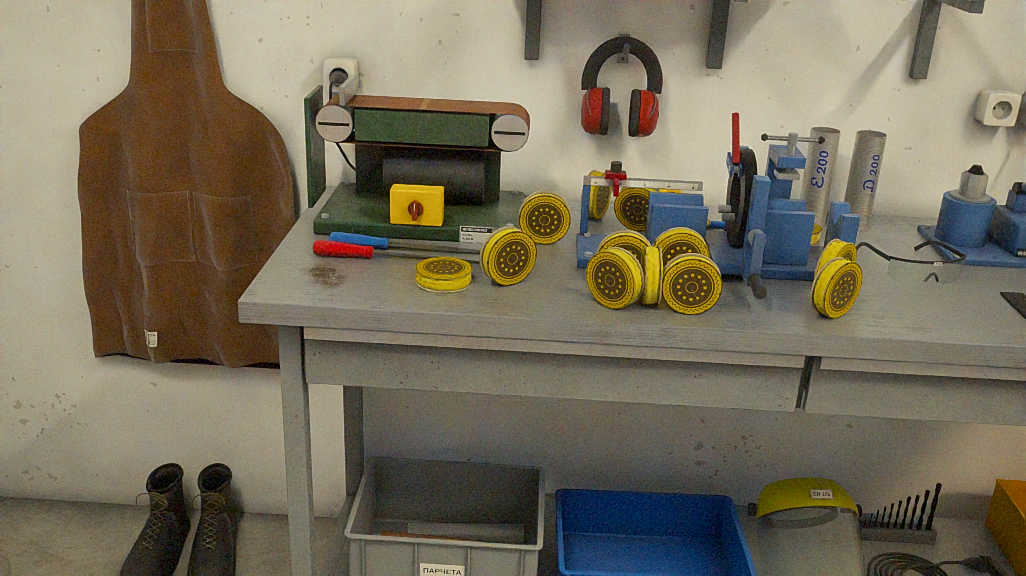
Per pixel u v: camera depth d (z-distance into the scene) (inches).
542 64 83.97
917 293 71.04
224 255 89.97
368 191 83.02
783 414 95.79
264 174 88.56
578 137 86.25
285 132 87.41
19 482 103.45
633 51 81.10
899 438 96.17
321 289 67.52
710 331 64.36
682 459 98.31
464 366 68.04
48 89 86.98
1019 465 96.65
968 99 83.31
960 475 97.42
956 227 78.73
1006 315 68.06
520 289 68.87
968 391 66.84
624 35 82.32
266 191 89.00
